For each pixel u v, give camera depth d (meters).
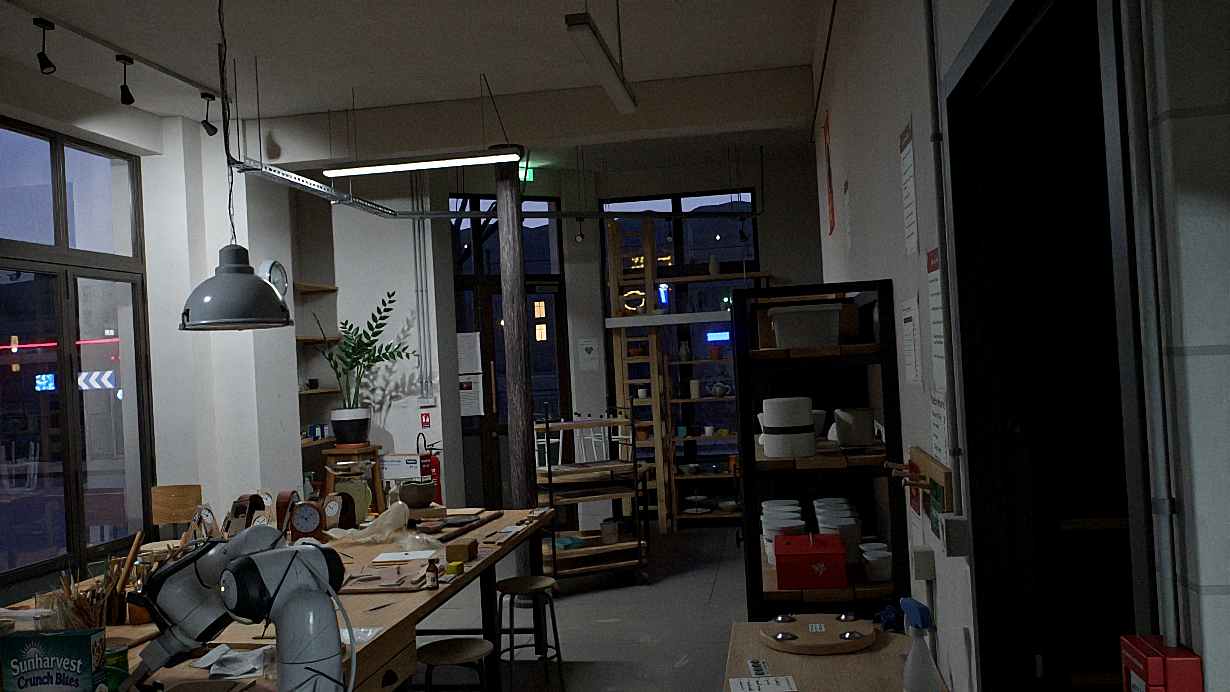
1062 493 2.080
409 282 8.315
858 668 2.400
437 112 6.734
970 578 1.890
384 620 3.318
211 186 6.933
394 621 3.297
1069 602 2.205
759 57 6.144
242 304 4.064
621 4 5.086
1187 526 0.857
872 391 3.614
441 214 7.820
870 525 3.773
